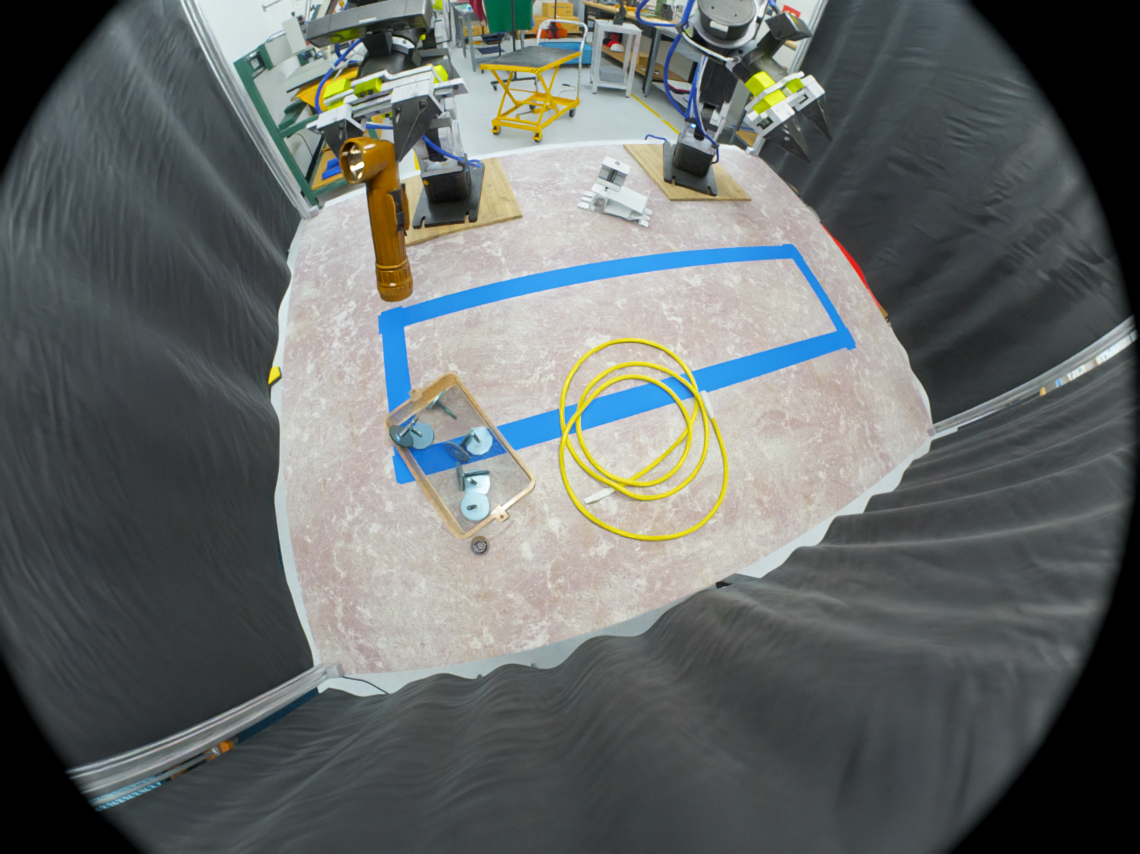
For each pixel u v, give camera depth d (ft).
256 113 3.705
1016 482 0.421
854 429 1.484
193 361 0.934
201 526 0.834
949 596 0.369
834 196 1.820
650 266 1.766
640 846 0.223
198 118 0.697
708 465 1.425
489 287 1.700
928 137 0.751
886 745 0.172
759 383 1.555
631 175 2.059
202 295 0.987
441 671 3.504
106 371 0.463
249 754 0.442
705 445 1.433
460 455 1.369
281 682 0.856
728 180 2.084
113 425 0.488
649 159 2.109
